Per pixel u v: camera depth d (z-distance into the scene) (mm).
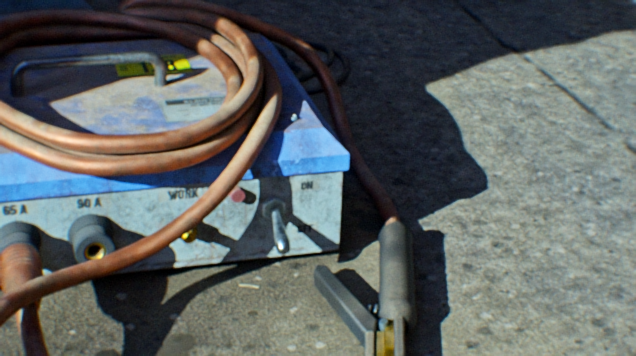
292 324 1136
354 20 1873
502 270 1234
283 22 1855
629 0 2000
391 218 1280
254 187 1179
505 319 1155
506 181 1409
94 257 1128
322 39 1796
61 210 1137
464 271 1229
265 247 1211
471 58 1748
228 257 1205
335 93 1446
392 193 1373
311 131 1185
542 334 1135
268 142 1172
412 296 1134
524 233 1302
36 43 1388
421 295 1187
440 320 1150
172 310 1150
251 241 1204
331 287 1154
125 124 1180
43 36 1372
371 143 1487
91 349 1090
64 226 1144
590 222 1329
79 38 1401
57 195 1125
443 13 1914
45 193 1121
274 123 1172
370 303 1172
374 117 1556
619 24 1896
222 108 1141
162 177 1145
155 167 1095
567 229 1313
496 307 1173
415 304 1136
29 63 1217
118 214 1154
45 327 1119
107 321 1130
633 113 1593
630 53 1786
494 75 1694
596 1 1990
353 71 1690
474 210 1344
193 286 1188
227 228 1190
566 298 1191
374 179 1365
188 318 1139
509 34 1840
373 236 1286
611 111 1597
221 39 1340
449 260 1248
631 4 1983
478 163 1448
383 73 1687
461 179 1410
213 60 1307
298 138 1180
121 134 1091
